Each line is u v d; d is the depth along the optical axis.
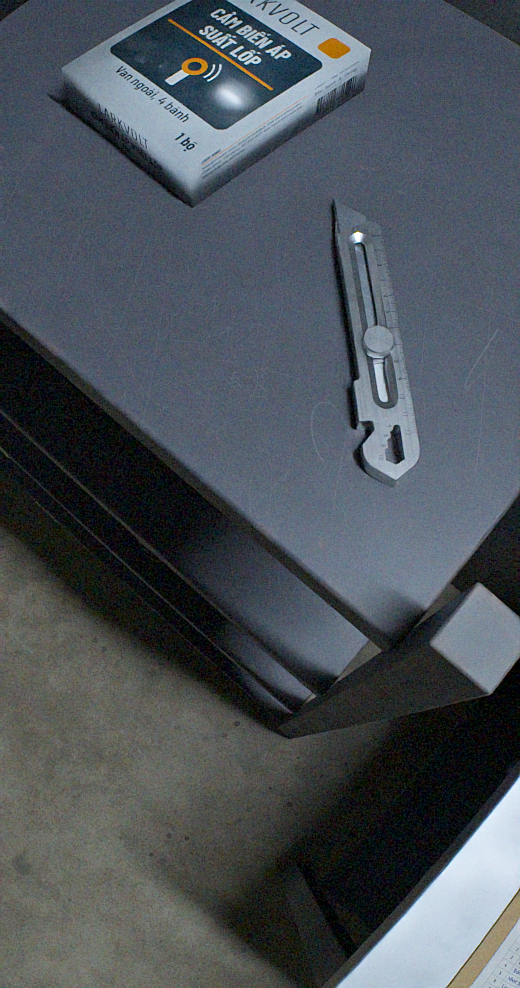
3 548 1.713
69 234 0.475
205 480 0.434
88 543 1.595
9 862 1.534
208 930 1.503
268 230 0.476
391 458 0.438
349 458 0.437
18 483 1.628
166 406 0.445
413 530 0.427
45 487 1.228
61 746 1.603
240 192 0.484
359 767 1.596
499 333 0.459
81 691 1.634
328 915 1.005
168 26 0.476
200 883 1.530
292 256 0.471
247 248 0.473
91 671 1.646
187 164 0.443
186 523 0.821
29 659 1.651
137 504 0.825
